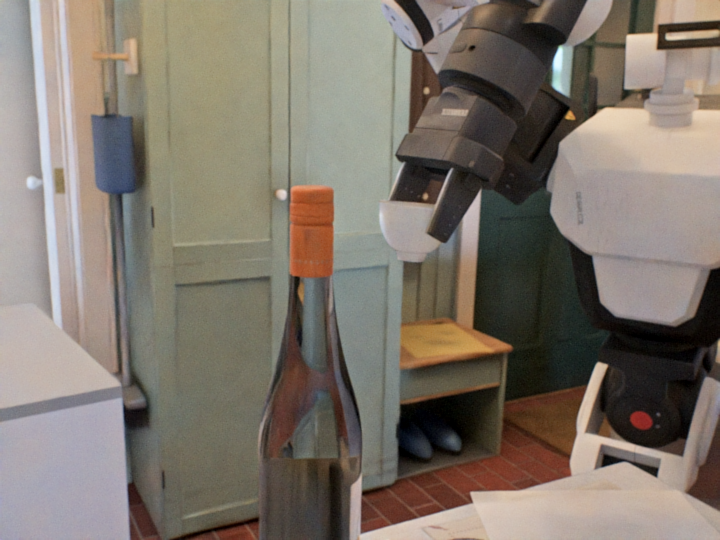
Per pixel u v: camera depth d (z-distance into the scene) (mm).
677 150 900
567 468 2751
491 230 3102
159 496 2217
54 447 1156
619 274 989
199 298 2114
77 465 1183
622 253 965
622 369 1071
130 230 2245
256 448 2304
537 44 636
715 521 712
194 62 1967
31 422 1127
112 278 2393
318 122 2168
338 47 2147
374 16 2178
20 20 3232
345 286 2328
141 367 2283
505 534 680
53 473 1163
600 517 713
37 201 3419
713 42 865
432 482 2627
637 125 962
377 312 2404
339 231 2277
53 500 1172
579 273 1052
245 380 2237
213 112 2019
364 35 2176
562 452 2868
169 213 2013
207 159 2039
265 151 2112
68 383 1200
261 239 2159
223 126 2040
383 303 2408
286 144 2127
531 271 3259
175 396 2134
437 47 948
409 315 3001
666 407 1057
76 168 2296
